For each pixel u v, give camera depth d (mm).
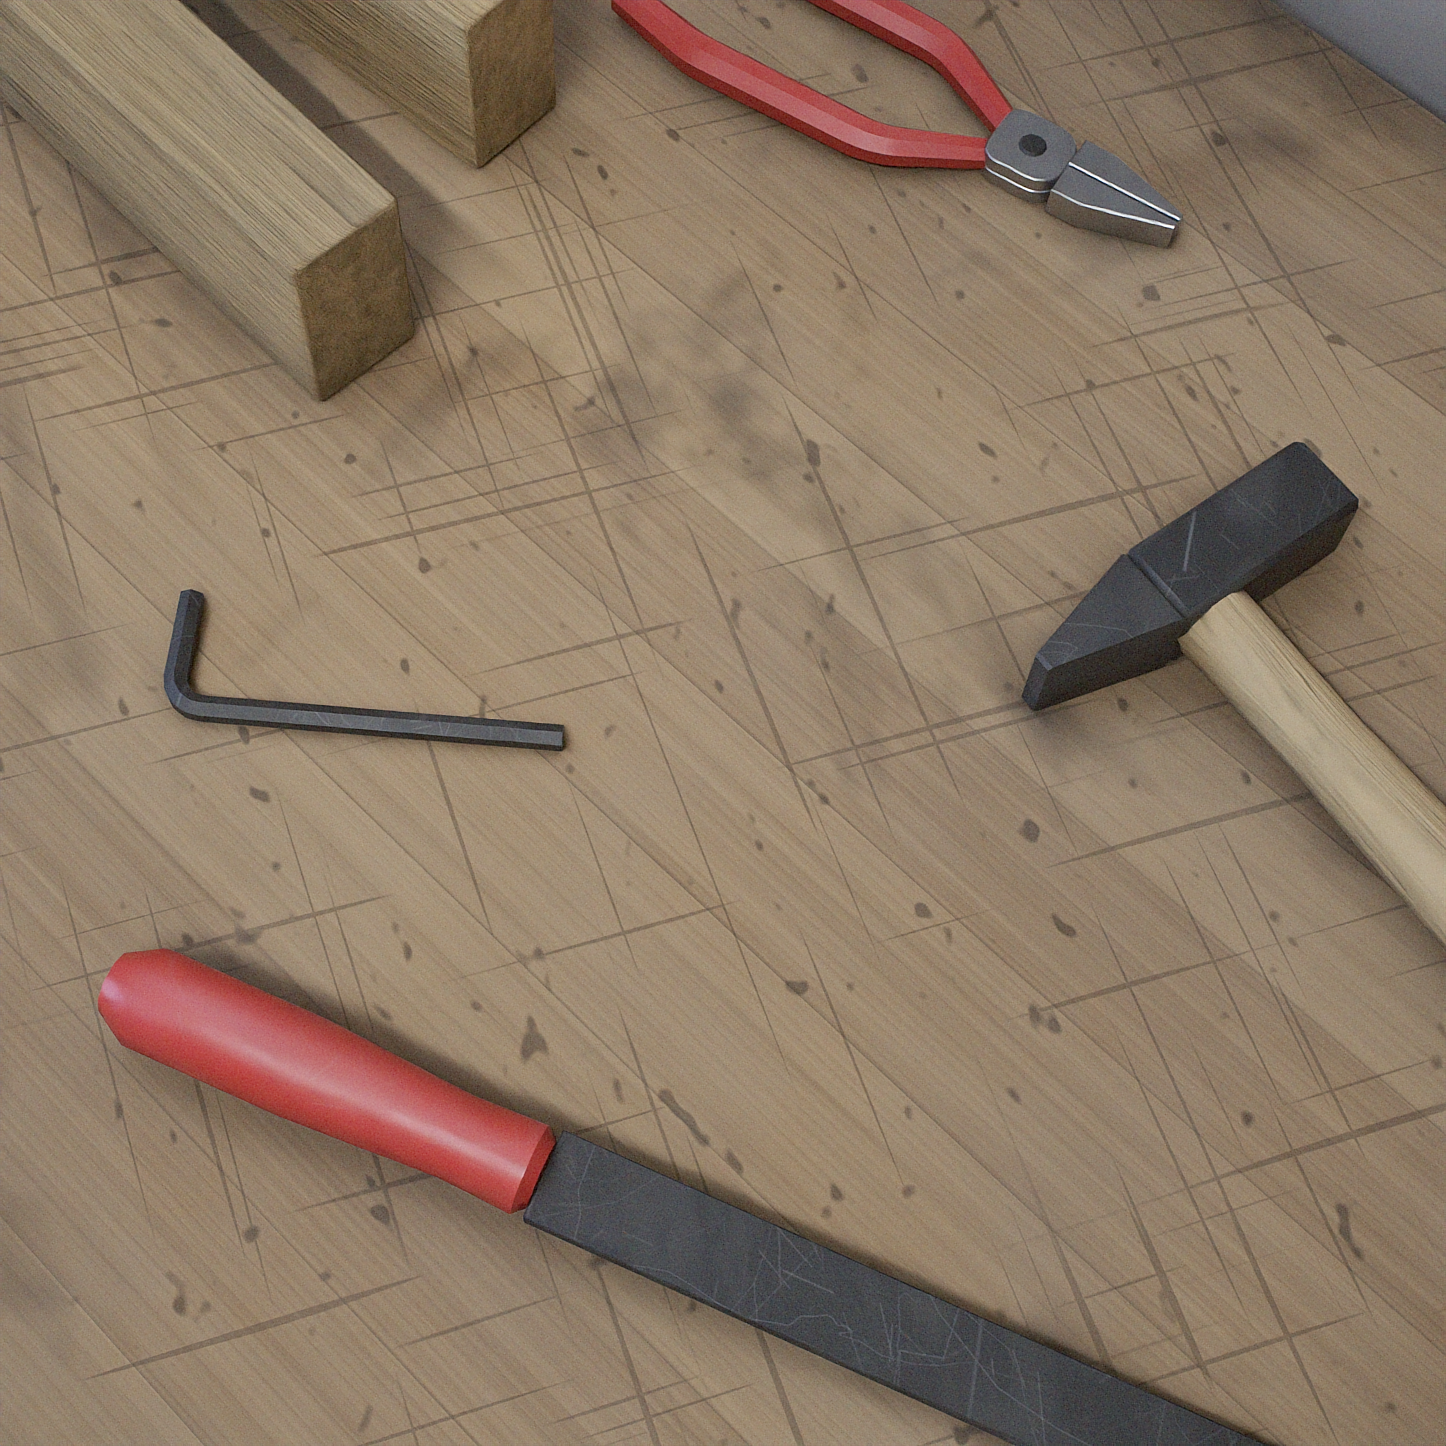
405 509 598
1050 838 563
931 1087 533
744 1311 497
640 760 568
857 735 573
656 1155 523
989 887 556
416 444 607
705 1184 520
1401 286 644
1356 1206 524
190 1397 494
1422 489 614
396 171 648
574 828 559
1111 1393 496
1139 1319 510
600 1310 506
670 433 612
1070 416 620
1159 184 657
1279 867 562
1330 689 562
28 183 641
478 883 551
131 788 559
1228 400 624
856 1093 531
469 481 603
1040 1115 531
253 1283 506
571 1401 497
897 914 552
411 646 580
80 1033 530
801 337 628
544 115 660
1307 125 670
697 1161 523
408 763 565
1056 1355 498
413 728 563
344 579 588
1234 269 645
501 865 554
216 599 583
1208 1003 545
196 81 585
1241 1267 517
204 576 586
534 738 563
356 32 639
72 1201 513
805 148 658
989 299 636
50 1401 493
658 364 622
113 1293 504
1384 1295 515
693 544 597
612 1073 531
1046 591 595
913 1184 522
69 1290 504
